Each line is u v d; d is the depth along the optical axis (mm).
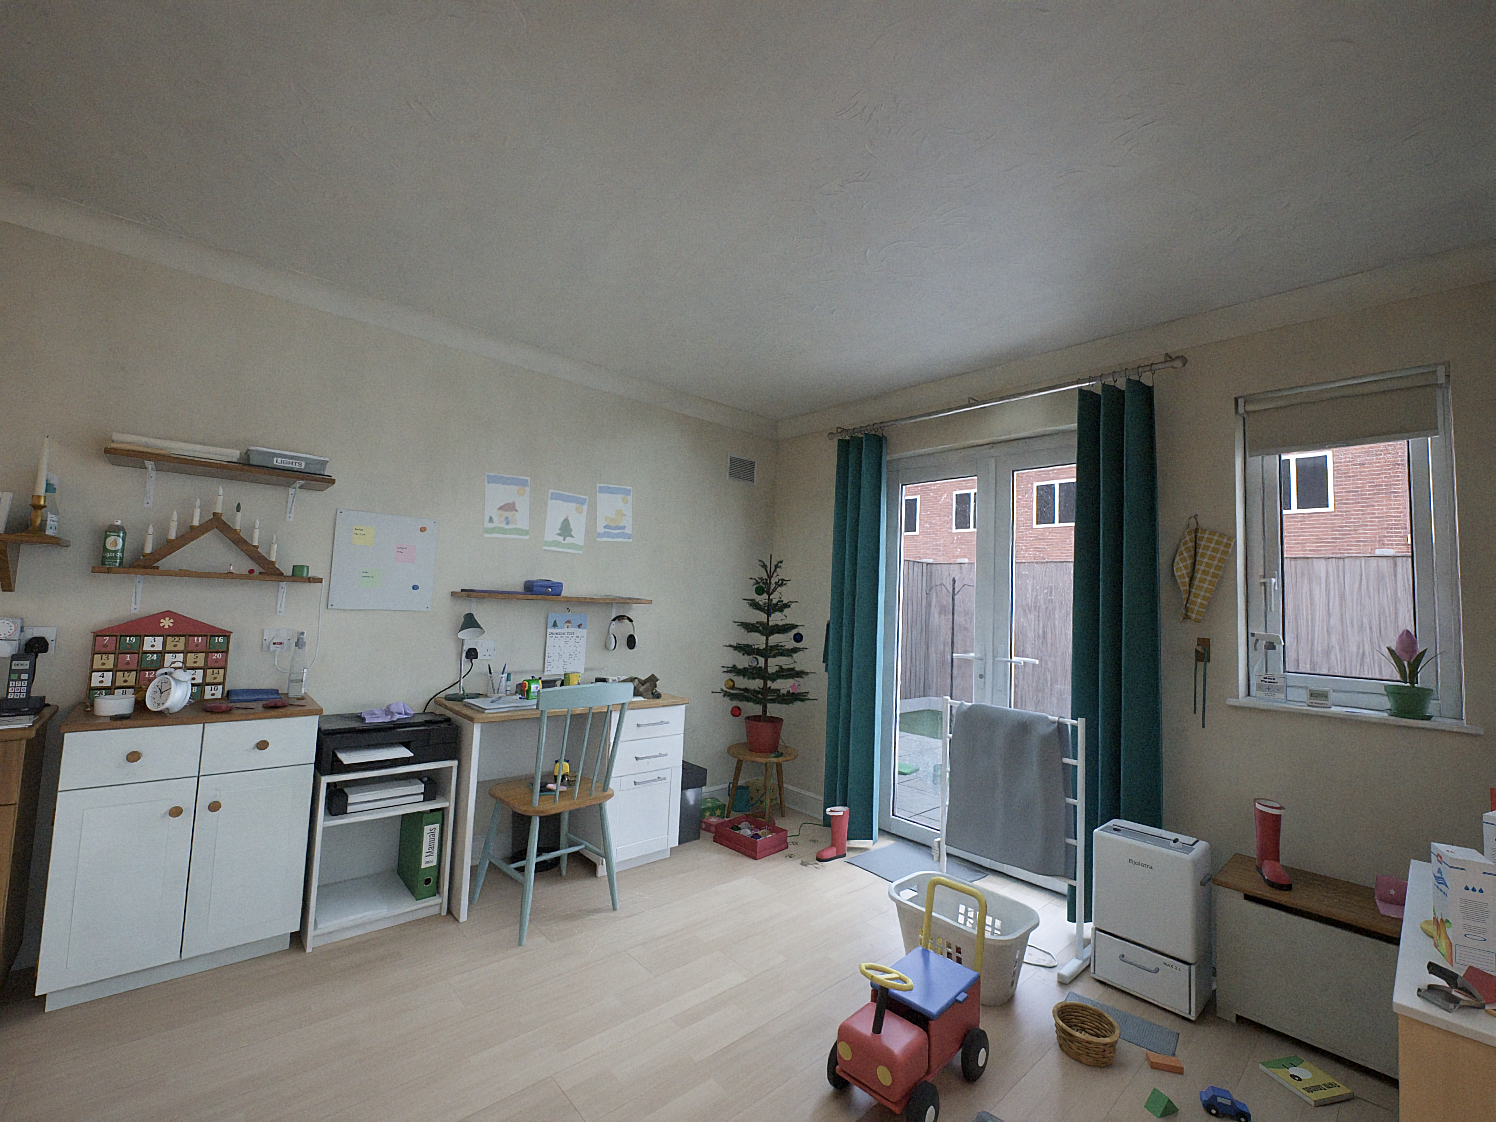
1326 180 1623
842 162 1652
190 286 2217
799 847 3163
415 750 2309
